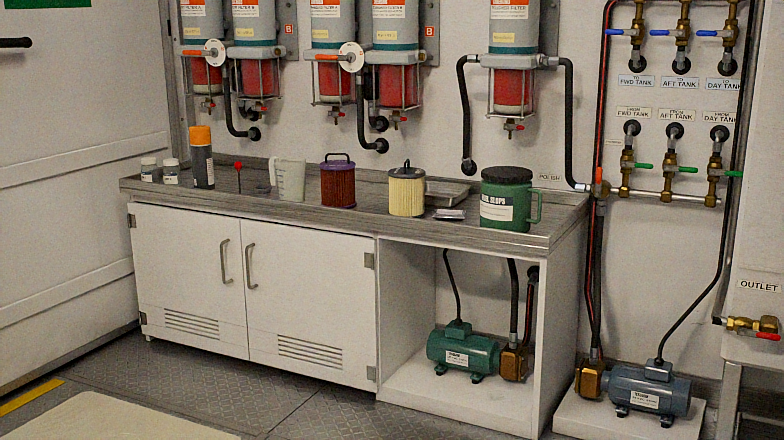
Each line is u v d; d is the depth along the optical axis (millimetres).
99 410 2182
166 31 2641
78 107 2357
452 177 2348
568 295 2131
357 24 2339
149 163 2436
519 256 1902
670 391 1971
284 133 2593
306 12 2430
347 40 2247
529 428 2019
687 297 2128
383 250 2115
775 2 1512
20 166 2188
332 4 2200
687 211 2067
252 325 2353
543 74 2135
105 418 2141
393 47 2142
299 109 2539
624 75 2035
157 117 2660
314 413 2161
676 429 1977
